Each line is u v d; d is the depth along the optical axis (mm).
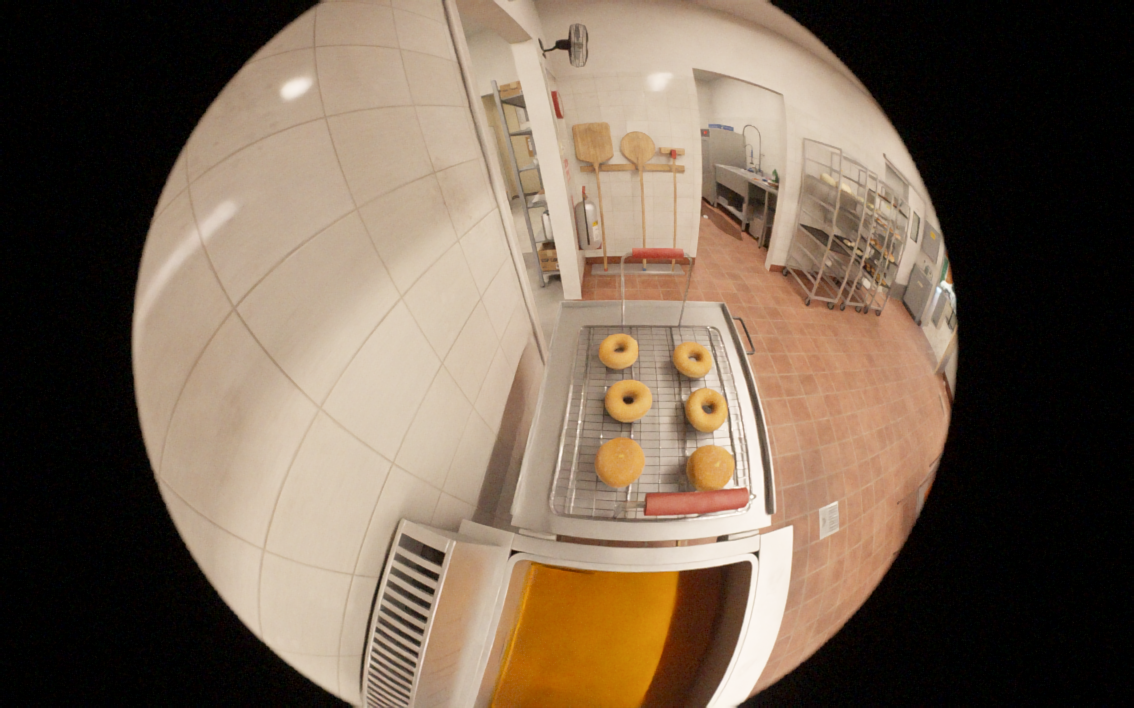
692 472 317
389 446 311
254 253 120
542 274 2468
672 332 569
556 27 913
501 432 690
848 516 424
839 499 549
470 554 243
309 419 193
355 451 251
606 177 1989
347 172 208
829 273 1702
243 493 85
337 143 175
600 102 1467
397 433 330
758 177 2528
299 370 187
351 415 253
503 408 707
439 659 113
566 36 987
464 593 211
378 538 248
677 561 259
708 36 587
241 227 96
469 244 520
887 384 727
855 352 1112
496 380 666
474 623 209
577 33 781
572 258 2008
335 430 226
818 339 1363
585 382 531
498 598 261
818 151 909
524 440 871
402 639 112
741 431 378
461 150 440
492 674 156
